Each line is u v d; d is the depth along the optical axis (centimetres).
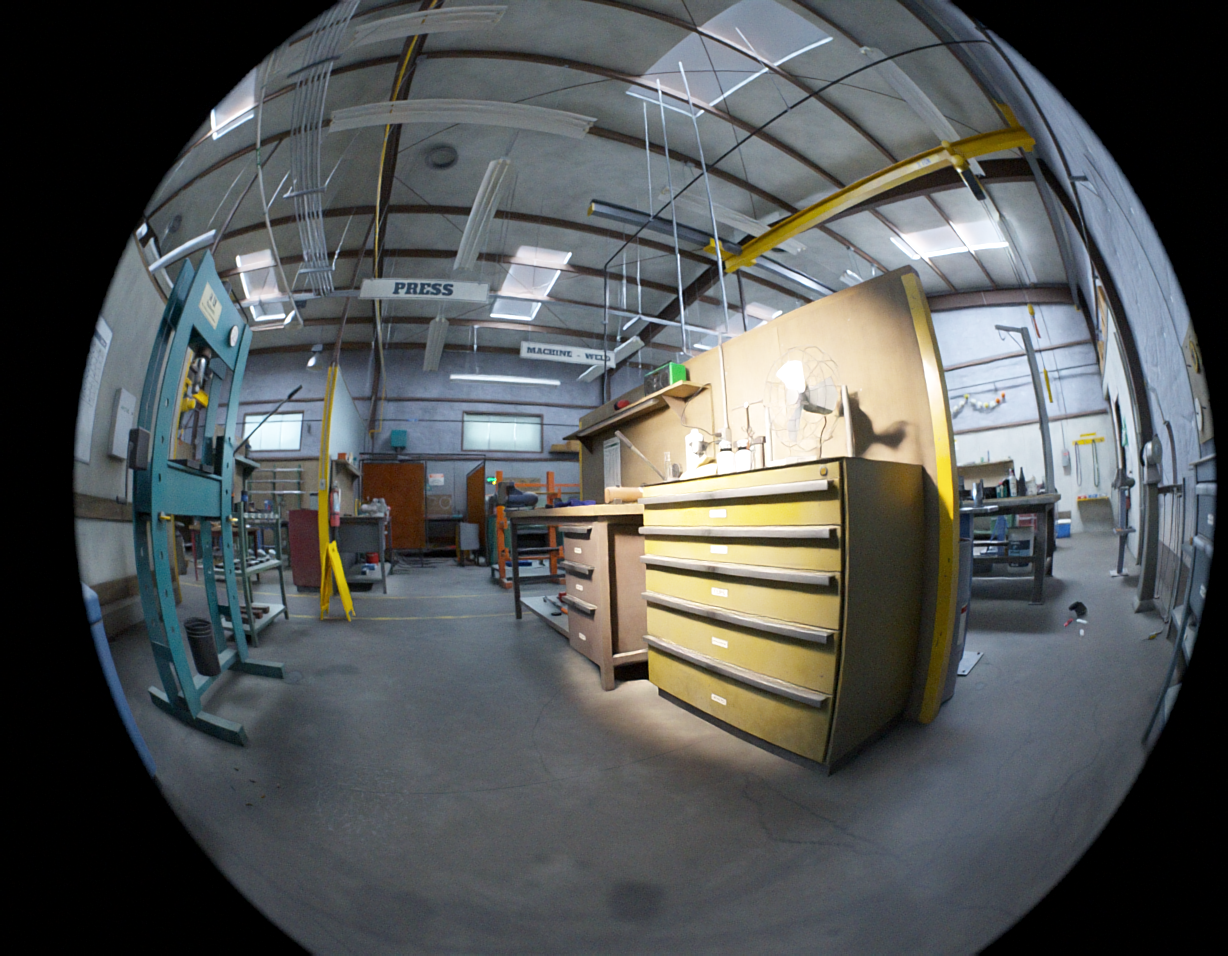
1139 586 91.1
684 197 458.8
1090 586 183.6
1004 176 226.5
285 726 100.5
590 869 70.9
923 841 55.4
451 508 968.2
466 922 41.0
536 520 295.2
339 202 409.4
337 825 59.1
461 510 982.1
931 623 126.6
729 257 532.9
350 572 452.6
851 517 107.7
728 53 243.1
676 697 180.3
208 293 79.7
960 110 182.5
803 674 114.6
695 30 196.2
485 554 805.5
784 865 66.2
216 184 145.6
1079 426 456.1
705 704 154.5
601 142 436.9
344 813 66.7
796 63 231.3
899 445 143.1
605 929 47.4
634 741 146.6
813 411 148.1
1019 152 177.7
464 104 206.6
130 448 38.5
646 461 225.3
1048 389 217.3
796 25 164.3
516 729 152.6
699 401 248.9
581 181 533.9
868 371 153.7
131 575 78.5
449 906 45.1
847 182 458.2
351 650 219.4
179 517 476.3
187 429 552.7
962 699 126.6
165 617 54.7
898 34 103.2
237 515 173.0
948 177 315.0
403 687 179.3
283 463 749.0
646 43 232.3
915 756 99.8
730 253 524.0
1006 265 496.4
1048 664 115.4
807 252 731.5
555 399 1117.0
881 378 148.5
